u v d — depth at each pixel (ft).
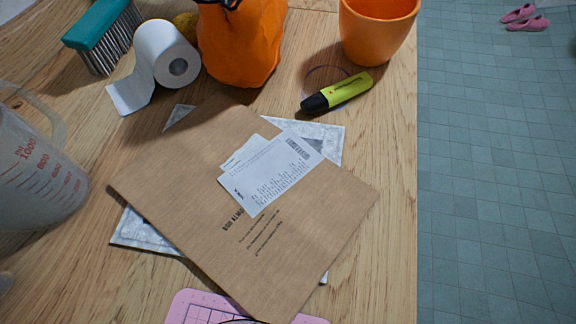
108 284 1.139
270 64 1.503
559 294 3.872
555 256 4.087
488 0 6.910
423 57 6.012
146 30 1.498
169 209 1.258
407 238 1.218
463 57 6.007
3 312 1.116
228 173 1.325
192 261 1.153
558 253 4.108
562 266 4.030
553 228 4.271
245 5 1.231
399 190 1.323
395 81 1.647
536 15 6.568
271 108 1.560
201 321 1.067
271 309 1.067
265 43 1.433
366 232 1.231
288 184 1.309
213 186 1.305
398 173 1.365
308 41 1.816
